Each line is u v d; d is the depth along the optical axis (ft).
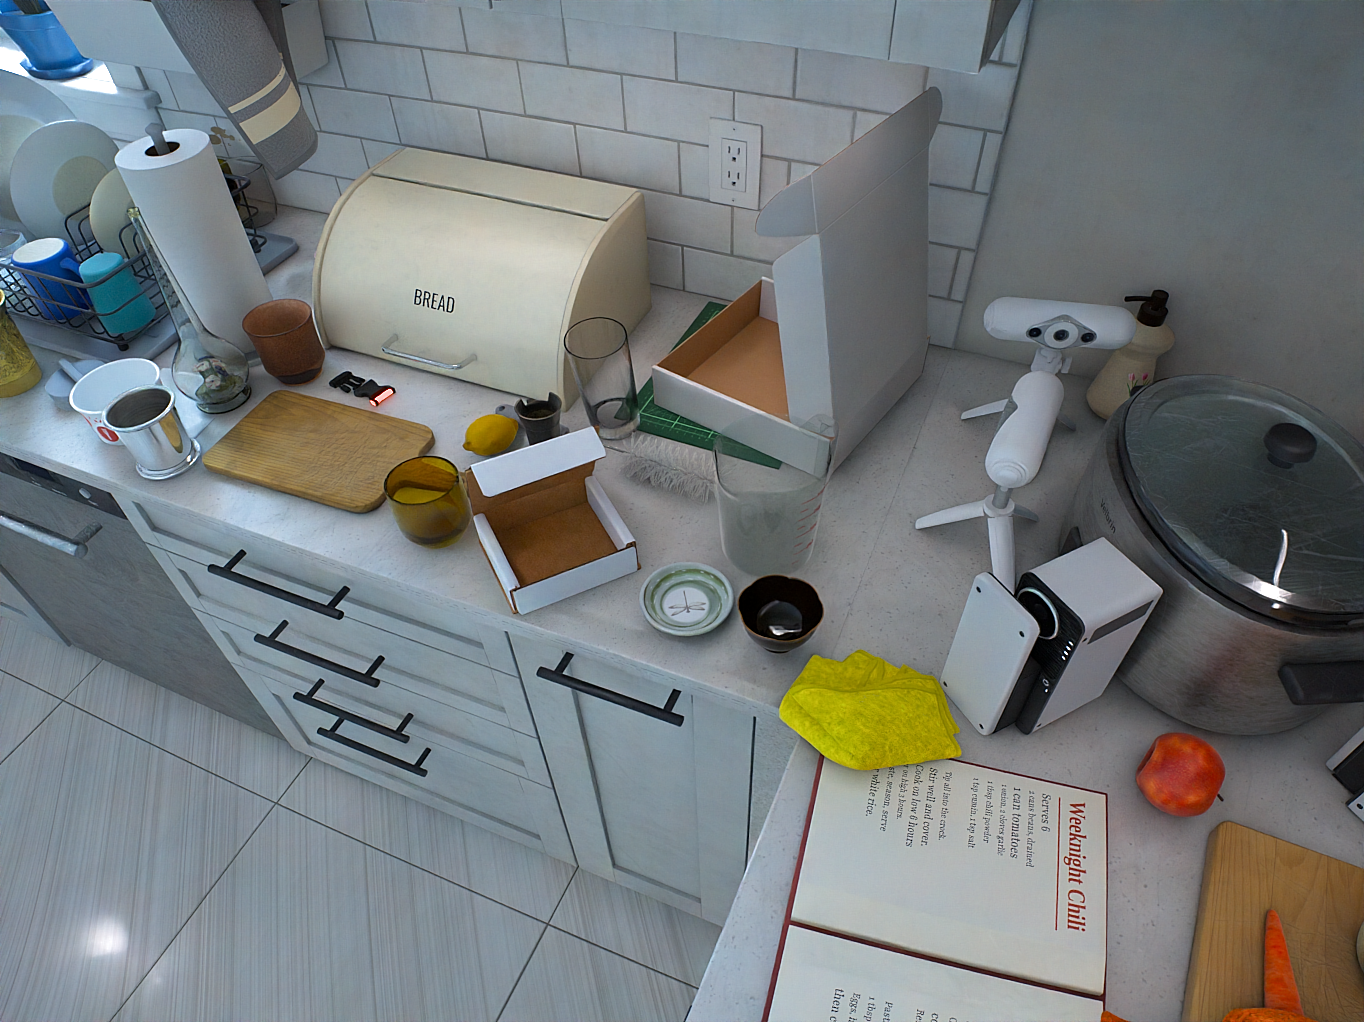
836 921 2.323
